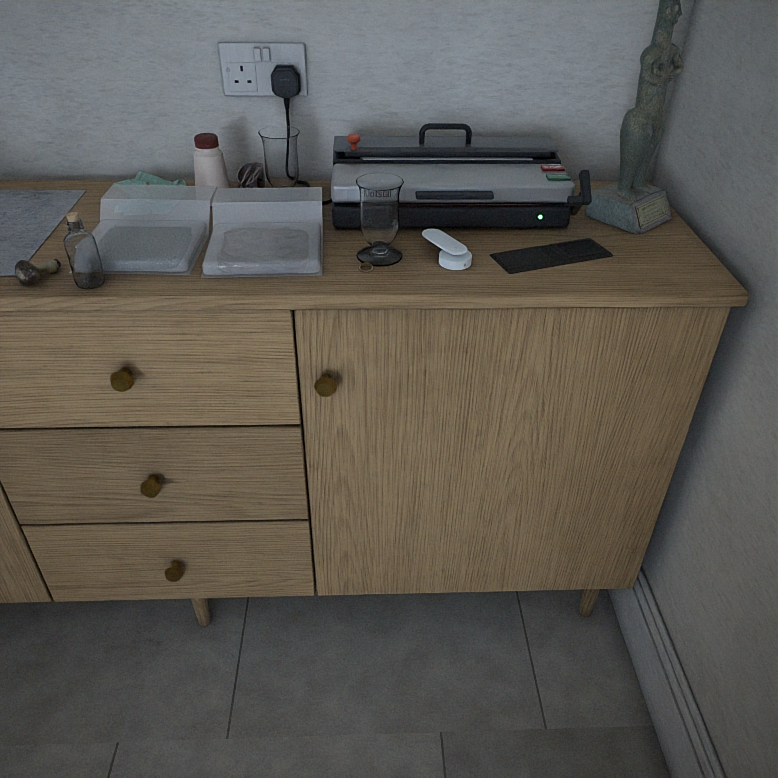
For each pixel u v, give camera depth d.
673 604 1.290
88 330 0.984
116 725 1.327
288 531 1.248
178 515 1.212
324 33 1.191
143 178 1.266
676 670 1.260
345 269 1.016
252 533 1.247
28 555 1.258
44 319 0.970
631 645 1.450
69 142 1.282
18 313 0.963
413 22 1.186
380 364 1.038
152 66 1.211
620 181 1.134
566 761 1.287
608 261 1.050
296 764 1.275
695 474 1.198
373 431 1.116
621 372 1.065
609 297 0.971
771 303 0.969
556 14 1.187
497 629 1.505
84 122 1.262
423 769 1.271
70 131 1.271
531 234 1.122
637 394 1.092
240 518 1.223
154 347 1.005
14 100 1.235
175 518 1.216
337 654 1.452
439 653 1.458
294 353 1.022
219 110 1.259
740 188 1.045
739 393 1.054
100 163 1.307
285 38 1.193
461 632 1.498
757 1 0.995
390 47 1.208
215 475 1.159
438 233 1.062
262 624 1.506
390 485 1.189
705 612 1.168
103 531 1.229
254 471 1.157
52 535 1.230
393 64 1.224
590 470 1.186
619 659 1.453
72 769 1.262
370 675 1.416
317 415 1.092
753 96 1.008
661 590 1.342
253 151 1.305
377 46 1.206
